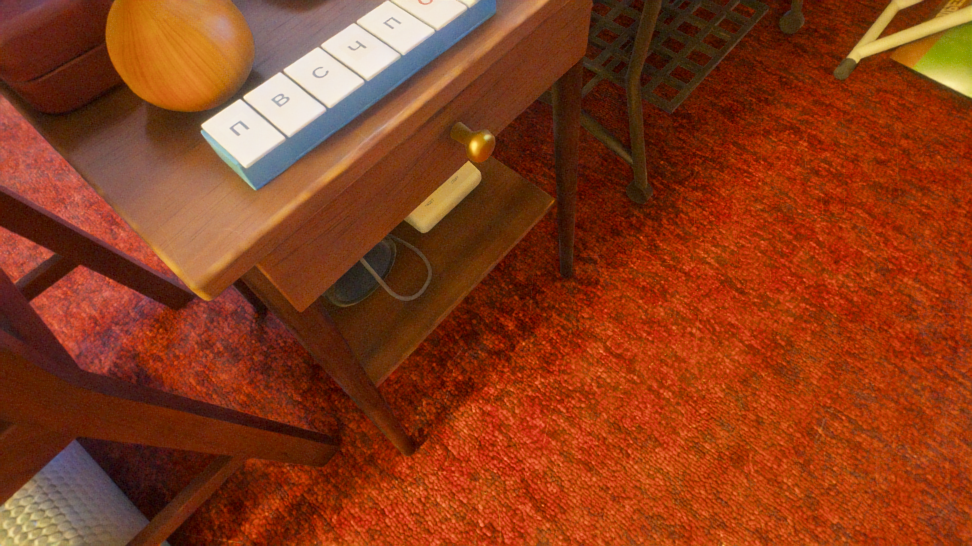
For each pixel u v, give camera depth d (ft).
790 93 3.201
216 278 0.825
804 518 2.138
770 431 2.298
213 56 0.858
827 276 2.629
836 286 2.603
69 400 1.081
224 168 0.906
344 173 0.913
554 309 2.605
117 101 0.991
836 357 2.438
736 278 2.644
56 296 2.750
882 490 2.174
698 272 2.668
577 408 2.377
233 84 0.909
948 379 2.372
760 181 2.911
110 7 0.929
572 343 2.520
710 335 2.511
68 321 2.680
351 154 0.911
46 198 3.052
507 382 2.444
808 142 3.022
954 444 2.245
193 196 0.881
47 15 0.860
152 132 0.951
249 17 1.090
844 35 3.413
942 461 2.216
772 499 2.174
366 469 2.291
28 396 1.004
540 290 2.656
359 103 0.933
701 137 3.071
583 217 2.847
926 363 2.409
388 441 2.342
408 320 1.898
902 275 2.616
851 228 2.751
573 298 2.628
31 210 1.894
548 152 3.064
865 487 2.182
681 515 2.160
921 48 3.142
